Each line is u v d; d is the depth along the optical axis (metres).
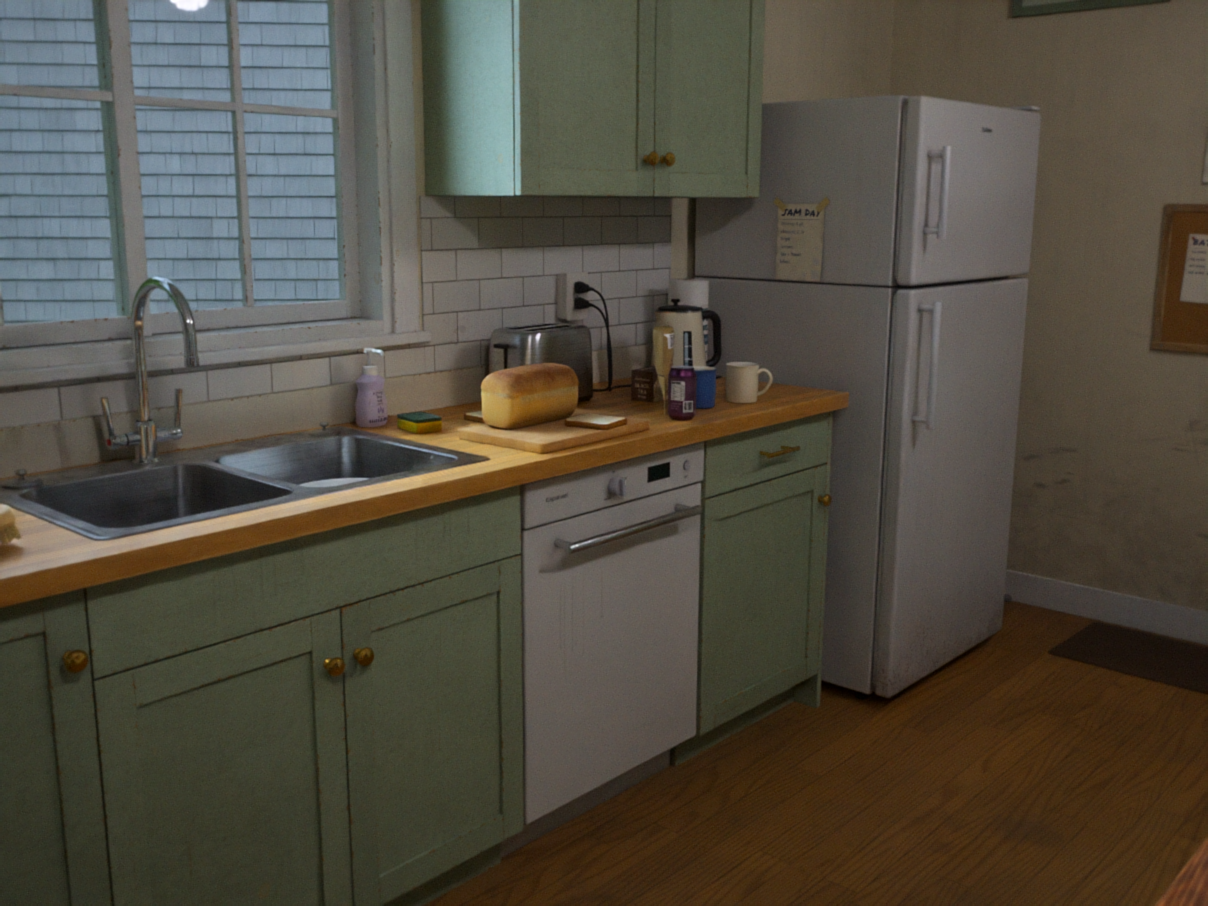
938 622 3.529
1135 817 2.798
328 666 2.044
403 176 2.753
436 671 2.279
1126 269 3.897
